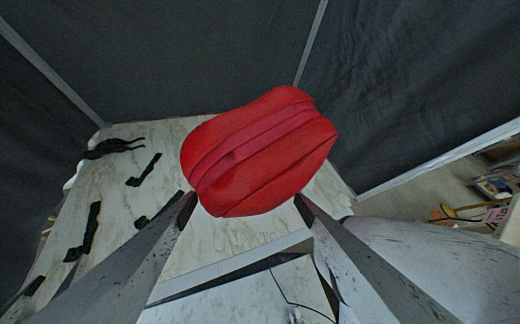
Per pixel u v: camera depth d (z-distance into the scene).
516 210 0.798
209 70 0.470
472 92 0.196
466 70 0.197
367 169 0.395
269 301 0.426
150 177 0.381
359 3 0.318
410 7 0.238
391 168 0.339
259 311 0.407
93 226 0.276
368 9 0.302
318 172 0.492
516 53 0.156
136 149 0.432
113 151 0.382
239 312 0.399
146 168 0.386
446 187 1.930
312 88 0.551
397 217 1.458
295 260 0.513
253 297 0.427
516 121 0.157
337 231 0.069
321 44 0.451
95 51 0.321
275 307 0.418
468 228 1.370
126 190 0.347
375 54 0.312
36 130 0.278
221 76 0.497
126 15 0.295
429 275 0.070
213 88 0.530
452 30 0.201
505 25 0.161
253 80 0.544
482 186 1.886
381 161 0.354
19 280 0.207
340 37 0.388
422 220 1.483
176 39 0.361
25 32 0.254
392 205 1.553
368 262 0.052
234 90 0.554
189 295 0.409
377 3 0.282
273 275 0.473
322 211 0.087
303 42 0.483
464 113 0.210
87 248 0.253
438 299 0.065
